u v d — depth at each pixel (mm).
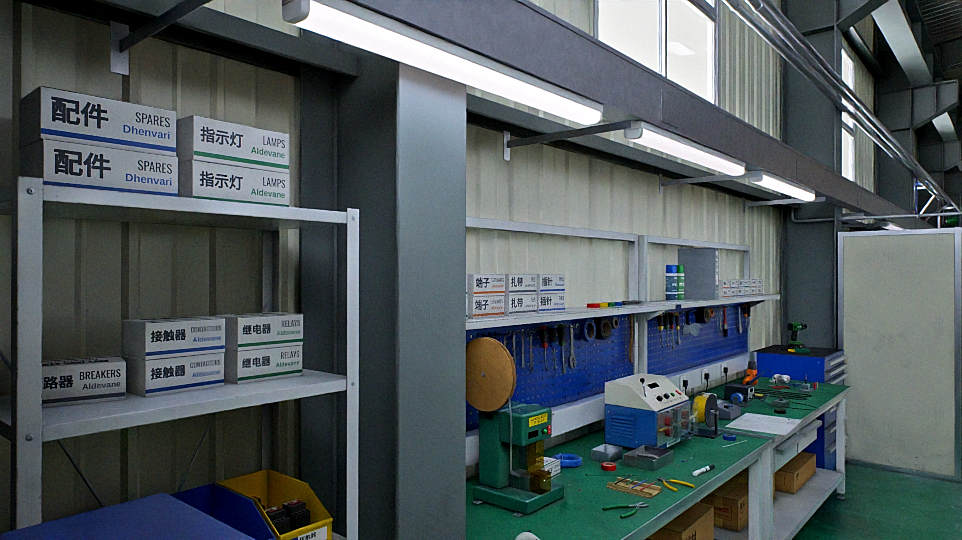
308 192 1930
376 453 1875
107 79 1555
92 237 1529
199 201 1300
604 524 2058
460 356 1807
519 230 2724
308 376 1622
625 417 2926
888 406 5264
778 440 3325
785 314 5871
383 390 1855
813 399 4109
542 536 1963
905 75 9565
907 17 7976
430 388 1715
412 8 1474
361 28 1378
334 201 2002
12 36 1408
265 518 1528
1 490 1392
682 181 3680
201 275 1733
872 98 9647
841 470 4576
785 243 5874
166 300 1662
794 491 4132
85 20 1517
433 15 1527
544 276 2571
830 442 4966
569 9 3126
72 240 1497
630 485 2419
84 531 394
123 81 1579
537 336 2842
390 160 1839
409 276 1656
